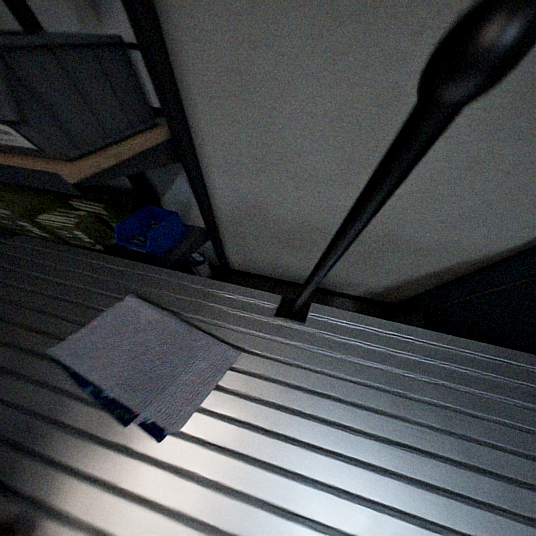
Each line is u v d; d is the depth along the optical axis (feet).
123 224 2.093
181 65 1.270
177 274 1.224
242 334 0.994
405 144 0.242
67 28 1.182
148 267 1.254
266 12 0.994
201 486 0.662
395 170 0.270
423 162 1.423
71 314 1.039
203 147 1.753
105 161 1.200
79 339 0.921
